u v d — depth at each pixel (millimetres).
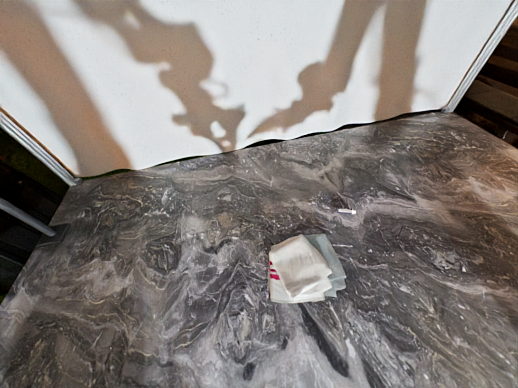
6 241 1157
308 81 747
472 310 461
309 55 687
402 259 537
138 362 442
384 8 644
